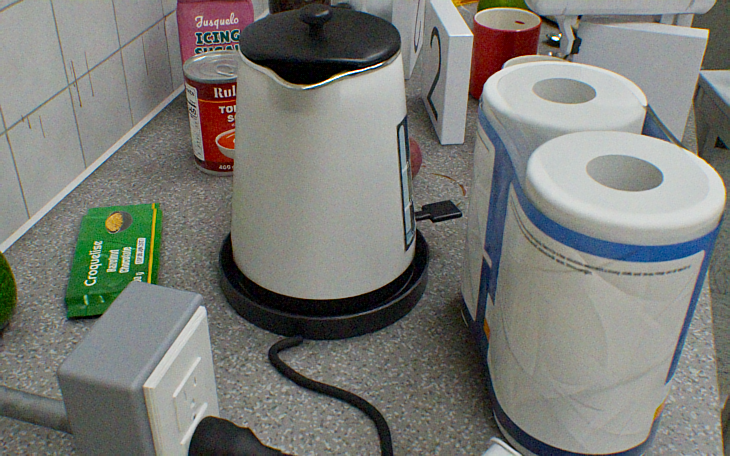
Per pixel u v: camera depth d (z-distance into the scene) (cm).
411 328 65.6
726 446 115.2
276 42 57.4
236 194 64.3
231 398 59.5
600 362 47.2
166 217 79.5
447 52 84.8
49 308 68.3
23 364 62.8
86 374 43.7
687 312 46.7
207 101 81.1
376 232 62.1
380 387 60.2
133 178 85.8
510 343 51.8
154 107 98.0
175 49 100.6
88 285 68.7
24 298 69.5
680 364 61.8
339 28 58.9
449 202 73.4
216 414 53.2
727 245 227.5
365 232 61.6
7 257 74.4
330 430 56.9
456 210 72.3
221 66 83.0
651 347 46.7
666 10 84.7
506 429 54.9
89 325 66.5
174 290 49.5
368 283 63.8
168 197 82.5
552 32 118.3
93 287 68.5
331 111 56.1
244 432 49.4
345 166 58.4
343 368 61.9
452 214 71.8
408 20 101.0
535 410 51.6
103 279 69.4
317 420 57.7
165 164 88.1
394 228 63.4
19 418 53.9
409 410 58.3
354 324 63.9
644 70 86.2
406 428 56.9
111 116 89.3
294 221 60.4
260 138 58.9
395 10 100.6
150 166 87.8
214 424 49.6
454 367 61.8
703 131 125.9
